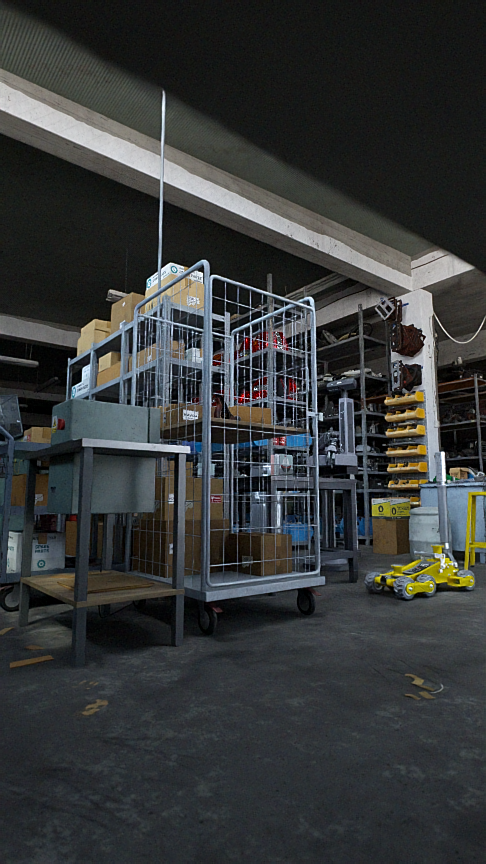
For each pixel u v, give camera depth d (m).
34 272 6.771
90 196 5.081
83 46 0.176
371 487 6.721
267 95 0.197
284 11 0.163
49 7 0.162
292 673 1.669
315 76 0.188
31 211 5.322
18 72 3.571
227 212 4.755
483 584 3.451
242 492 4.572
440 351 10.171
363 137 0.220
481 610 2.630
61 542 2.848
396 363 6.168
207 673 1.670
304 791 0.990
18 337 8.379
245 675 1.650
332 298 7.672
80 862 0.795
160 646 1.981
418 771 1.063
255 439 2.937
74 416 2.070
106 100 3.851
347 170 0.242
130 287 7.350
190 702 1.429
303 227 5.348
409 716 1.335
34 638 2.096
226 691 1.511
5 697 1.465
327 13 0.164
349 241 5.823
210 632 2.122
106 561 2.570
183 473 2.078
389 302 6.356
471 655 1.863
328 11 0.163
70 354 10.760
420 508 4.705
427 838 0.851
